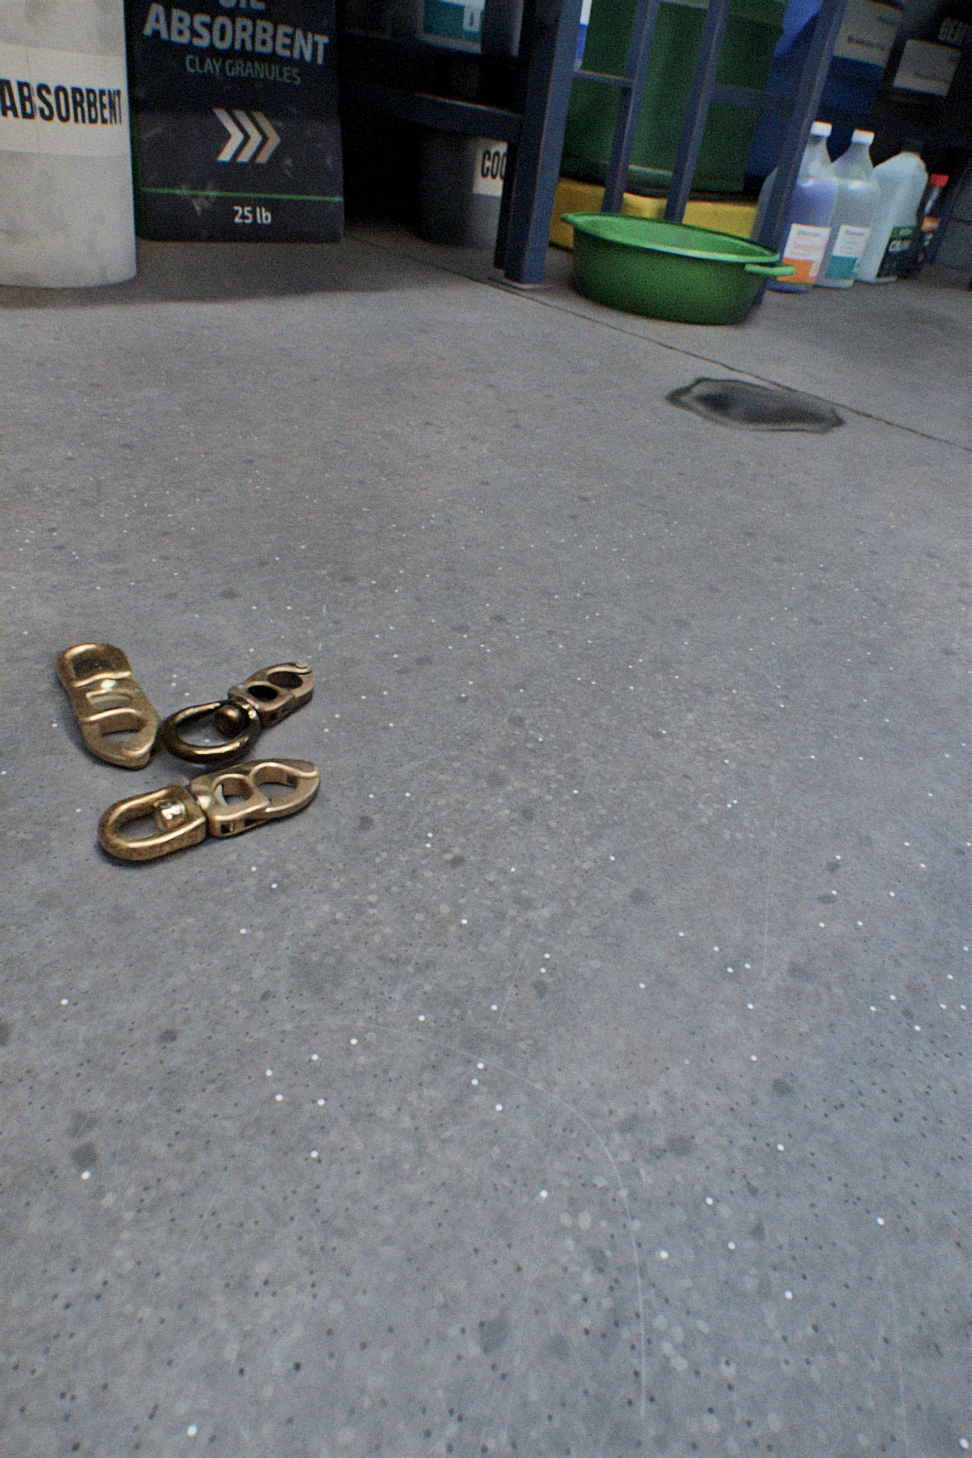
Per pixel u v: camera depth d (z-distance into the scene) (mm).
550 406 995
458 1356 252
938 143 2616
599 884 409
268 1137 295
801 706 557
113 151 1093
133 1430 229
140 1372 239
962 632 675
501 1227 282
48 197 1054
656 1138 313
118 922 355
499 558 667
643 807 457
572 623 603
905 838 466
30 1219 265
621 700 535
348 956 357
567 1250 279
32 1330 244
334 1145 296
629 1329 264
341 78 1759
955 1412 258
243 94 1390
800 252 1836
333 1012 336
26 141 1012
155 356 945
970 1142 329
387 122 1966
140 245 1380
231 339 1035
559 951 374
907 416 1180
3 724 441
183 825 385
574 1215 288
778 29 1804
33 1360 238
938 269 2639
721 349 1352
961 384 1388
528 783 460
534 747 485
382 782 445
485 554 670
